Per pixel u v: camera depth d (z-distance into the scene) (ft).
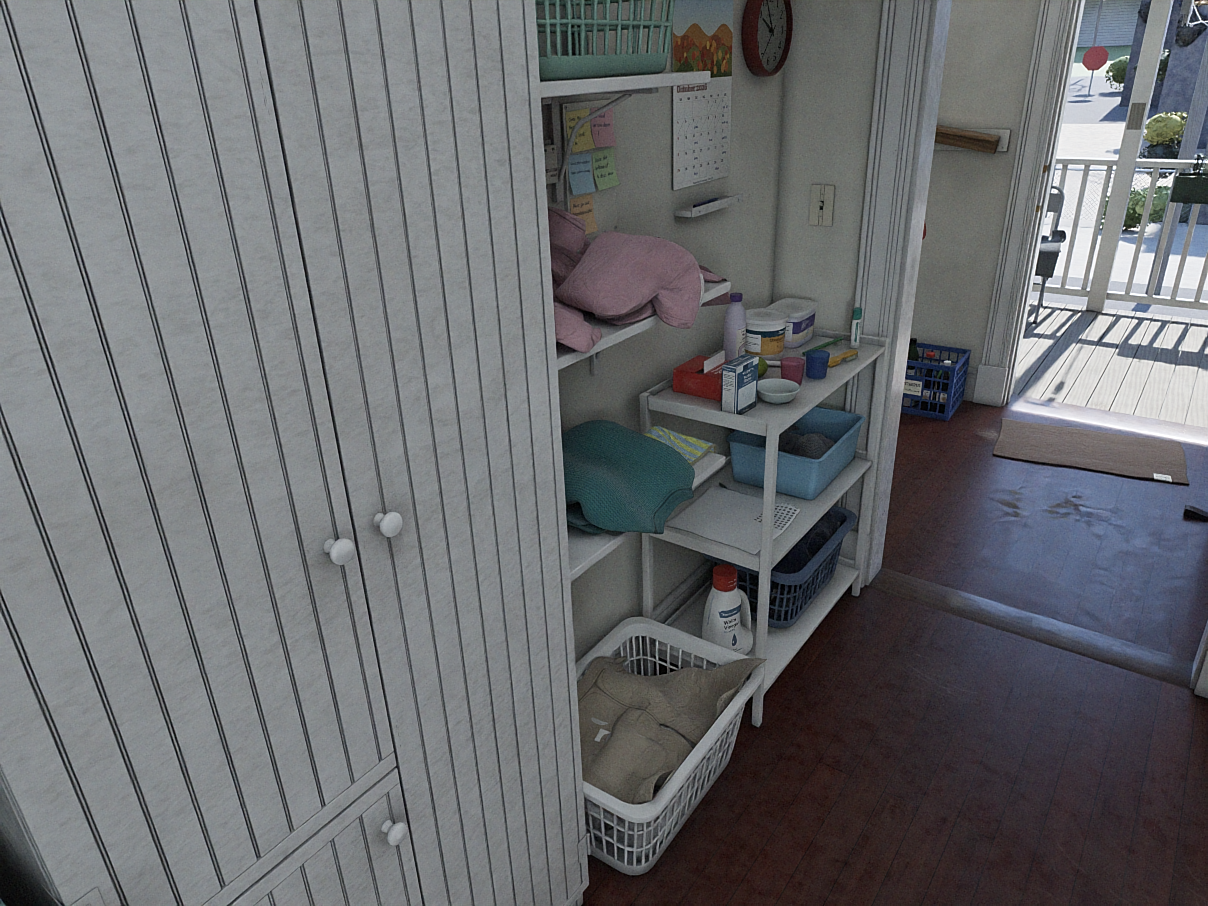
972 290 13.217
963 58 12.137
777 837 6.277
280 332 2.844
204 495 2.757
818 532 8.234
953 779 6.711
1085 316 17.823
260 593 3.016
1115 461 11.624
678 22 6.174
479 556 3.969
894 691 7.654
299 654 3.224
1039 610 8.664
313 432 3.046
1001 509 10.571
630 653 7.731
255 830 3.243
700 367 6.864
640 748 6.276
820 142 7.751
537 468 4.181
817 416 8.454
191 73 2.422
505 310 3.730
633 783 6.054
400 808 3.916
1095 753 6.901
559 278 5.265
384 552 3.465
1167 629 8.310
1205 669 7.337
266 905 3.376
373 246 3.088
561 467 4.346
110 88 2.261
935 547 9.827
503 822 4.660
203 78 2.452
